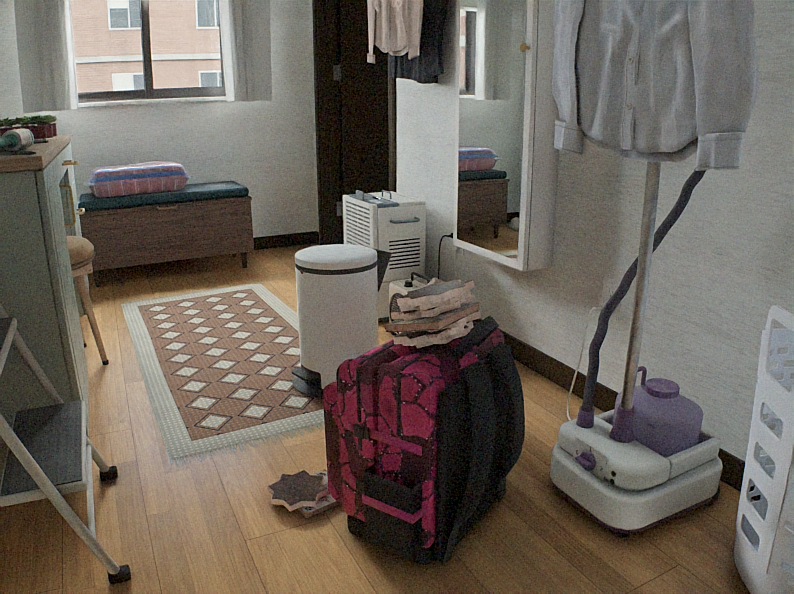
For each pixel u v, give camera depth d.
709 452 1.319
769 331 0.976
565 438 1.378
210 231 3.252
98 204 2.951
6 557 1.162
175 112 3.426
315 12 3.491
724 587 1.100
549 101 1.780
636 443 1.312
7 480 1.049
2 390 1.378
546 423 1.756
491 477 1.319
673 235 1.508
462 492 1.201
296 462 1.566
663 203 1.521
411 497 1.105
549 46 1.728
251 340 2.375
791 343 1.105
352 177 3.831
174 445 1.628
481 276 2.341
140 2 3.205
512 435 1.238
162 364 2.148
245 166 3.702
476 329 1.125
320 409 1.838
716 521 1.298
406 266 2.541
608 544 1.248
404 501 1.117
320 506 1.366
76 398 1.472
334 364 1.901
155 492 1.422
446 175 2.464
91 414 1.786
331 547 1.254
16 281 1.333
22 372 1.391
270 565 1.197
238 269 3.410
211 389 1.960
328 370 1.909
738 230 1.335
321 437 1.688
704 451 1.307
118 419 1.762
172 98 3.368
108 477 1.460
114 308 2.757
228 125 3.587
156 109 3.373
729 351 1.400
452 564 1.204
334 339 1.876
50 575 1.125
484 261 2.308
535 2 1.667
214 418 1.777
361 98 3.710
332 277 1.819
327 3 3.490
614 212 1.681
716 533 1.258
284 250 3.844
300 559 1.217
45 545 1.211
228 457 1.583
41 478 1.006
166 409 1.824
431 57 2.240
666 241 1.531
